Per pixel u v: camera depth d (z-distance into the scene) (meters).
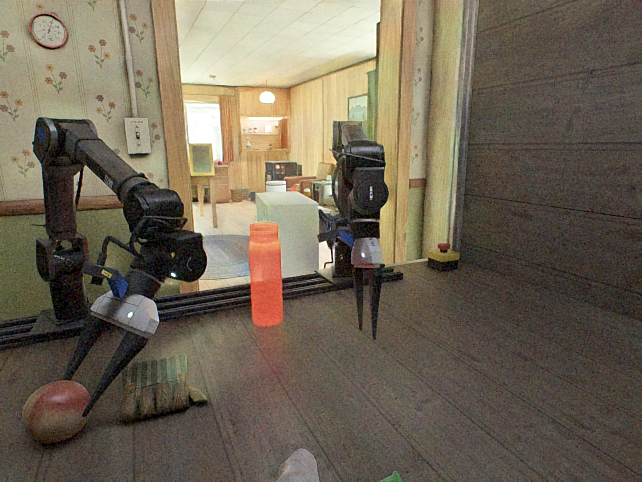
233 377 0.698
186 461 0.513
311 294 1.075
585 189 0.979
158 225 0.630
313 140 7.882
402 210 2.007
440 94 1.882
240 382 0.683
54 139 0.702
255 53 5.449
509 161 1.168
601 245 0.960
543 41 1.035
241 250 4.480
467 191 1.329
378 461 0.510
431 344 0.807
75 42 1.305
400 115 1.885
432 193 2.008
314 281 1.127
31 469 0.503
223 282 3.458
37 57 1.271
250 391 0.658
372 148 0.719
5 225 1.327
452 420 0.584
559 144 1.027
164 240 0.598
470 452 0.524
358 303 0.783
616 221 0.924
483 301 1.024
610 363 0.731
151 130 1.456
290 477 0.421
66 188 0.799
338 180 1.072
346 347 0.798
